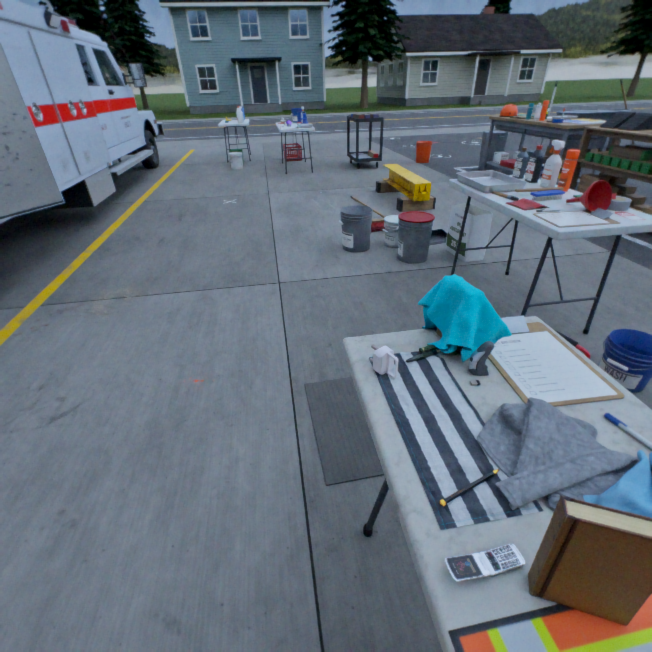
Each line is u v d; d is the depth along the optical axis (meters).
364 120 6.595
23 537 1.357
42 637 1.106
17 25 3.281
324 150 9.256
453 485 0.662
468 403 0.830
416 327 2.451
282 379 2.052
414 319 2.534
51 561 1.285
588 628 0.484
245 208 4.990
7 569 1.267
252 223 4.429
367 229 3.486
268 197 5.455
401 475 0.684
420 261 3.318
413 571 1.228
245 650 1.067
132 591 1.201
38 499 1.483
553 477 0.637
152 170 7.575
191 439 1.717
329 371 2.098
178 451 1.662
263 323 2.544
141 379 2.084
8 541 1.347
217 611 1.149
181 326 2.541
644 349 1.933
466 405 0.825
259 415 1.831
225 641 1.086
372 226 4.020
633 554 0.424
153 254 3.675
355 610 1.141
